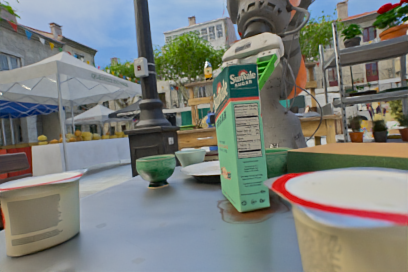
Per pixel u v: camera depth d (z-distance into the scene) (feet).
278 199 0.968
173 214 0.916
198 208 0.958
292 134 3.048
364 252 0.273
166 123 5.118
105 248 0.676
